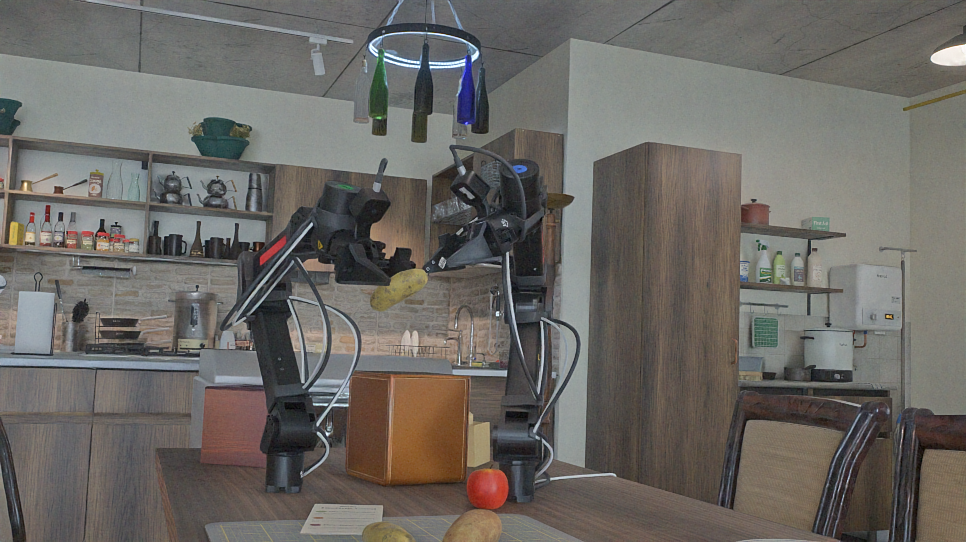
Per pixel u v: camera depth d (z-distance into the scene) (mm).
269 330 1576
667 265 4642
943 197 5801
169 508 1342
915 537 1566
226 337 5813
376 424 1623
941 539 1511
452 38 5289
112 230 5969
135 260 6107
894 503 1602
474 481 1384
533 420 1470
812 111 5807
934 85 5820
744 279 5356
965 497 1494
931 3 4515
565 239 5112
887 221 5973
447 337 6230
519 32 5148
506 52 5499
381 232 6383
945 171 5799
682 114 5449
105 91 6116
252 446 1765
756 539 1127
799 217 5714
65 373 3171
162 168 6196
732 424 2252
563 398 5044
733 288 4779
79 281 5973
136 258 5965
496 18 4945
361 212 1334
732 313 4767
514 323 1379
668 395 4595
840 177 5854
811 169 5773
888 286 5573
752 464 2140
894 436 5775
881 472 5056
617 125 5282
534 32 5139
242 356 2637
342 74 6071
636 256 4676
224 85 6402
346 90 6447
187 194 6108
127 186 6108
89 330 5980
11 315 5821
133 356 3798
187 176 6115
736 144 5577
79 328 5954
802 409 2067
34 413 3132
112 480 3203
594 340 5038
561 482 1716
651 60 5394
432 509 1373
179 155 5945
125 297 6074
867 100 5978
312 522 1203
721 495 2198
